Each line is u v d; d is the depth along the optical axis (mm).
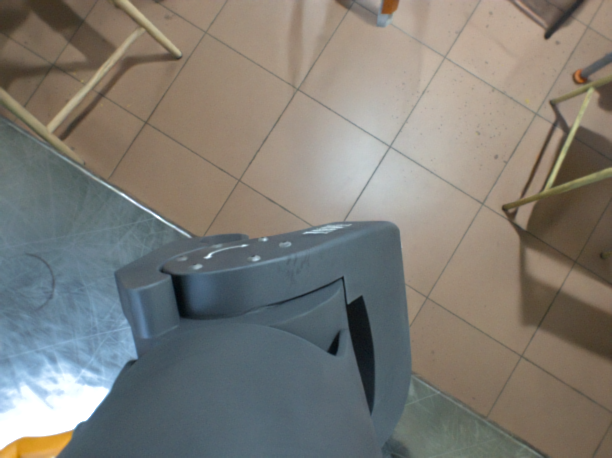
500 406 1364
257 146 1391
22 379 408
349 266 122
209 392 59
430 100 1416
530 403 1367
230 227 1373
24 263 415
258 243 128
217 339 77
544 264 1395
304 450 52
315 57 1414
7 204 418
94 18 1401
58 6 1401
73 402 408
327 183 1391
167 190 1375
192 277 100
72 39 1395
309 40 1417
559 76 1434
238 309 100
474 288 1384
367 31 1424
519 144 1416
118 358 412
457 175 1404
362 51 1420
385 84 1415
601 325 1388
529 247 1397
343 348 95
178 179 1378
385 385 140
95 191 421
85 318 413
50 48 1392
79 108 1383
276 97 1403
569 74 1435
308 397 64
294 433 54
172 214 1371
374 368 135
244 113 1397
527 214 1403
